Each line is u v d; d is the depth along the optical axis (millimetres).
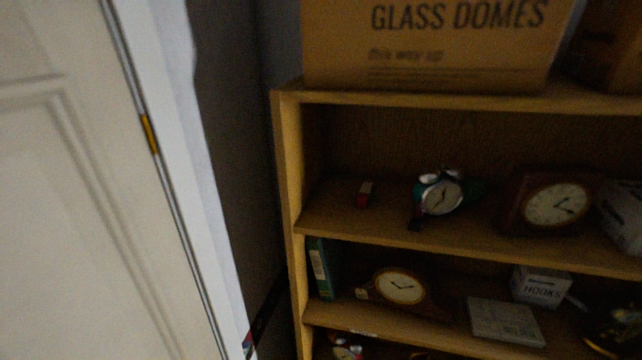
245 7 725
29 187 348
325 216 734
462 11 437
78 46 376
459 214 729
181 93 555
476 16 436
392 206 765
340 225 701
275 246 1116
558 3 410
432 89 501
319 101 530
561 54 662
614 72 454
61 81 358
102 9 402
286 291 1309
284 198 658
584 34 560
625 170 736
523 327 812
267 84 856
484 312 854
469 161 814
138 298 534
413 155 844
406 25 461
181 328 640
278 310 1237
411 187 847
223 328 785
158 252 549
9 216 334
